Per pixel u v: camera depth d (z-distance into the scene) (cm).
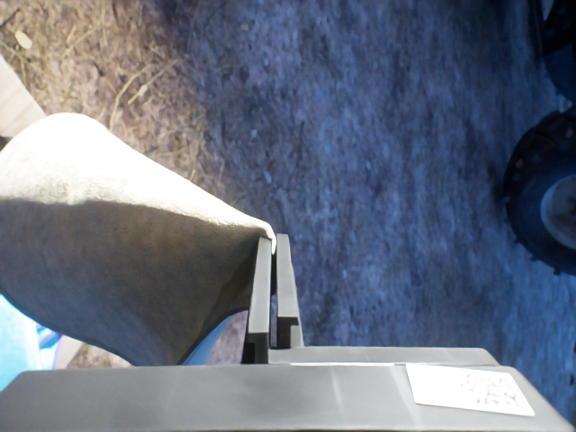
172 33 149.1
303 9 200.0
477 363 9.8
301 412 7.4
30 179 25.9
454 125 326.3
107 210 21.1
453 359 9.9
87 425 7.1
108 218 21.0
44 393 7.9
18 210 25.6
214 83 161.7
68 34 124.7
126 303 22.6
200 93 157.0
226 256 18.0
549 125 336.5
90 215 21.7
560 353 557.9
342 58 222.2
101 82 131.1
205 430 7.0
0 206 27.2
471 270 347.3
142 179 21.0
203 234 18.3
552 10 458.6
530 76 476.0
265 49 181.6
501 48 406.2
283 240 16.5
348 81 225.9
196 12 156.3
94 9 129.9
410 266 273.5
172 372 8.5
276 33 186.6
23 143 30.1
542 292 501.7
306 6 201.6
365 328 234.7
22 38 115.9
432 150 298.6
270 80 183.5
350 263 225.4
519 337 435.7
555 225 375.6
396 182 262.0
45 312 25.7
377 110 246.8
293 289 11.9
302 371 8.5
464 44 341.4
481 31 367.4
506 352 405.8
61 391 8.0
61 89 123.0
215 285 18.9
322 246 207.9
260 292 11.6
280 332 10.3
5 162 30.0
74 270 23.0
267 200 181.1
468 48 347.4
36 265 24.4
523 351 444.4
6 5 114.2
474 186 354.5
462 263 334.3
